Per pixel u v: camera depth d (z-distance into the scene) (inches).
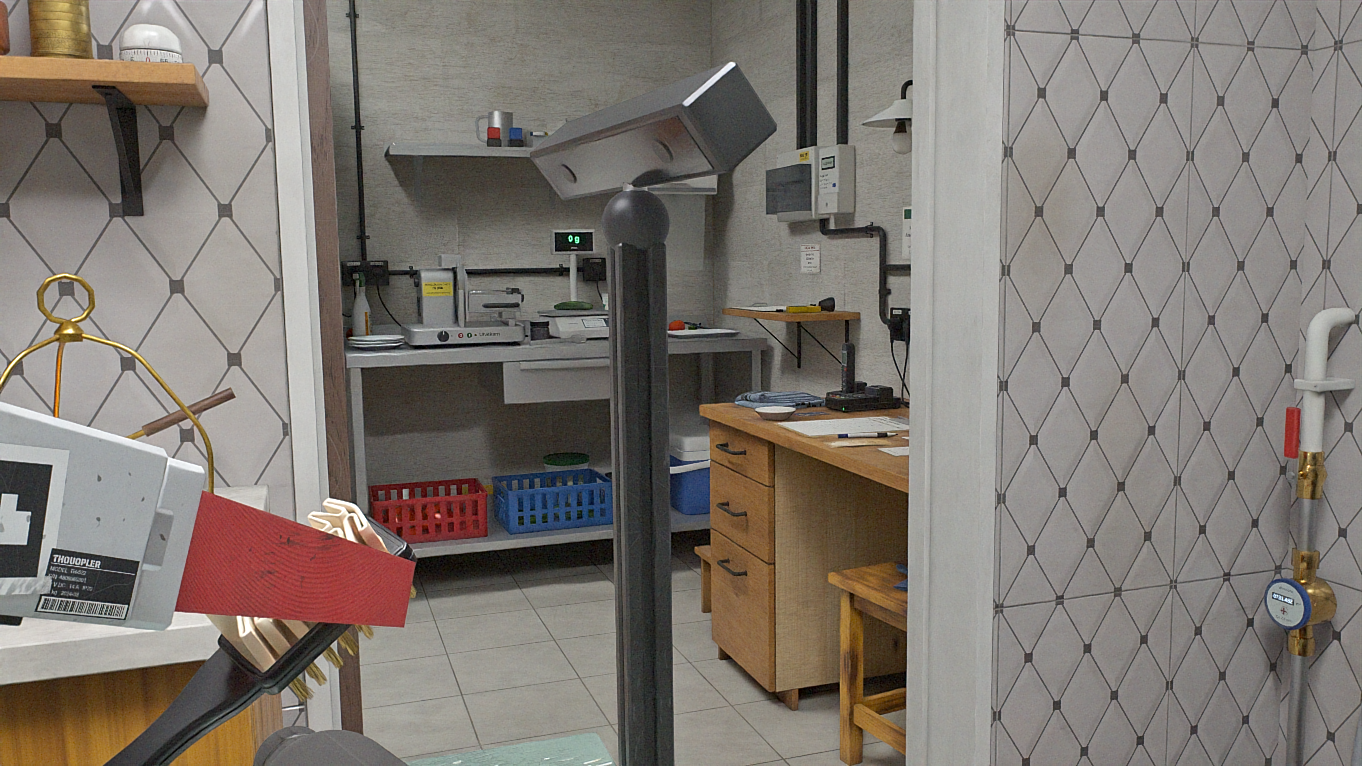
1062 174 66.28
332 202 60.76
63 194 48.81
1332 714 73.06
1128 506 70.66
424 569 163.79
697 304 181.10
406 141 163.03
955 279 67.98
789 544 108.28
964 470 68.13
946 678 71.37
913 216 72.28
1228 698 75.33
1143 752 73.29
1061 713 70.63
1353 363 70.25
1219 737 75.43
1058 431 68.20
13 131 47.92
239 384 52.08
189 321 51.07
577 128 18.32
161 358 50.84
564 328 156.26
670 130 14.52
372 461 166.33
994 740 69.08
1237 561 74.27
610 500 157.24
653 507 17.51
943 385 69.90
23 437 6.78
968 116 65.76
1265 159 71.38
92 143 48.97
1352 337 70.22
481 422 171.23
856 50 131.33
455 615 142.14
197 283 51.01
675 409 181.74
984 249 65.01
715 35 174.95
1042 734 70.30
